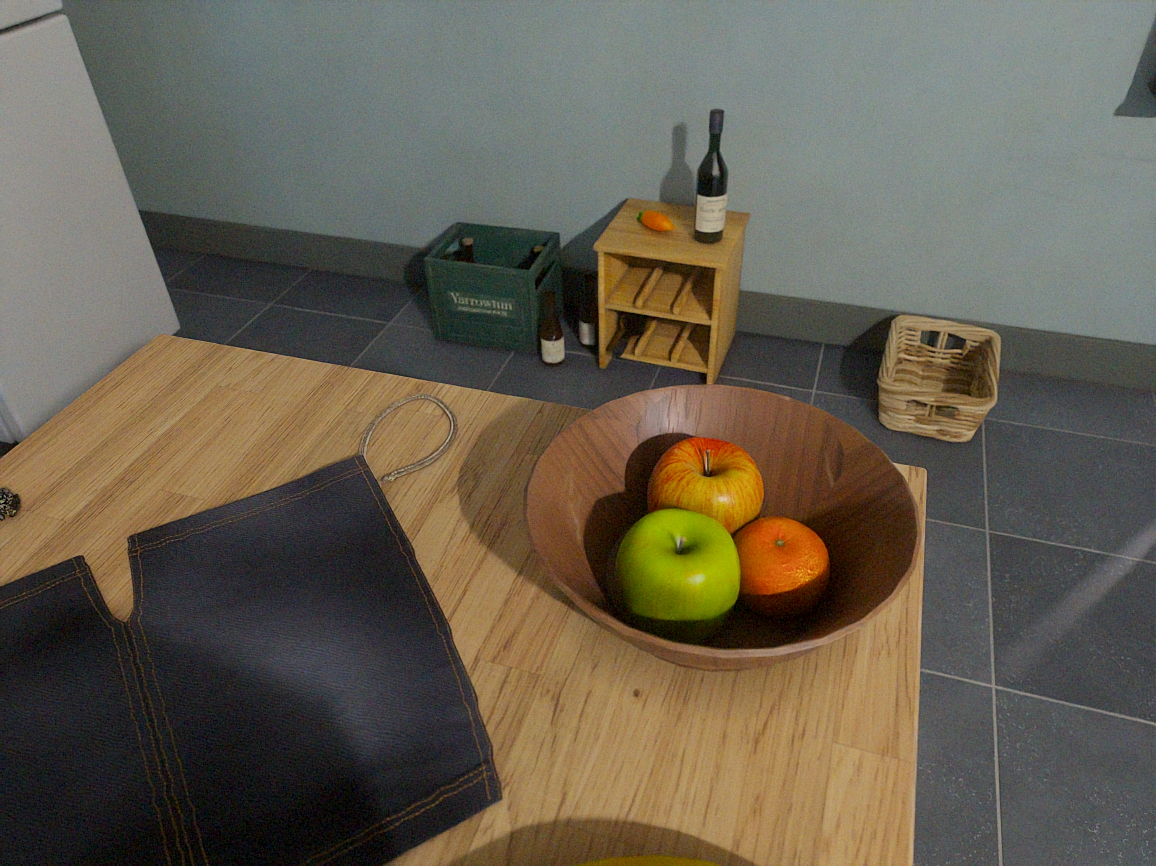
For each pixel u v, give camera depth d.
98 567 0.604
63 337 2.090
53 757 0.487
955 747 1.446
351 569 0.592
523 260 2.474
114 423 0.731
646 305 2.181
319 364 0.791
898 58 1.923
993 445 2.038
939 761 1.427
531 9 2.106
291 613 0.563
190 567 0.597
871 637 0.540
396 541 0.611
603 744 0.488
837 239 2.216
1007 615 1.654
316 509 0.637
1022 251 2.091
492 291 2.299
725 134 2.143
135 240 2.246
